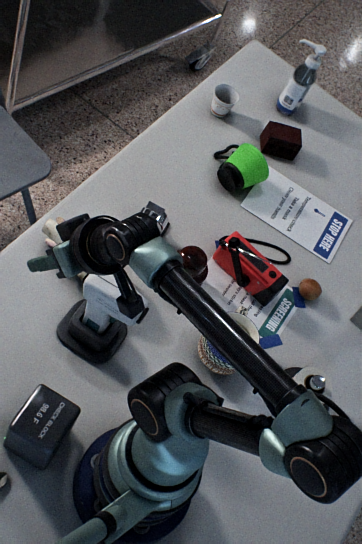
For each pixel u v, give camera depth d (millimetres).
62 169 2332
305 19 3128
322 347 1373
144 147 1492
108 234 778
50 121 2417
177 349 1278
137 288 1317
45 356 1197
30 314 1227
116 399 1197
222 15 2561
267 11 3076
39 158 1756
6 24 2246
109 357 1221
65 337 1215
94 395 1189
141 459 921
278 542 1157
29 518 1063
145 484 943
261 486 1196
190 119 1573
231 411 801
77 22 2345
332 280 1464
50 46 2255
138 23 2431
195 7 2563
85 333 1191
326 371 1349
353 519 1219
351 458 665
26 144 1765
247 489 1186
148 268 751
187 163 1506
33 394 1061
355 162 1661
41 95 2134
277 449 707
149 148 1495
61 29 2307
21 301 1234
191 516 1136
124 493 957
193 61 2650
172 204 1439
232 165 1458
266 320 1366
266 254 1447
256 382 700
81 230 826
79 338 1211
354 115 1744
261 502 1182
